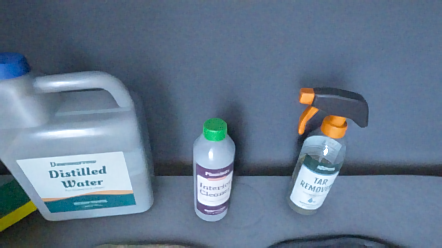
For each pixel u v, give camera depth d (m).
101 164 0.348
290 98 0.476
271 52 0.419
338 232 0.418
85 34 0.393
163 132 0.520
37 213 0.429
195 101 0.475
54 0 0.361
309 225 0.428
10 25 0.382
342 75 0.448
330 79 0.453
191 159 0.571
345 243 0.395
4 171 0.583
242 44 0.410
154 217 0.433
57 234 0.401
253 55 0.422
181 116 0.496
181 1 0.368
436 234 0.428
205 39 0.403
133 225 0.420
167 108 0.483
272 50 0.417
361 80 0.455
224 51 0.416
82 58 0.417
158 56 0.419
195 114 0.494
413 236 0.419
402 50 0.421
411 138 0.547
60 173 0.346
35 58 0.414
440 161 0.593
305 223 0.431
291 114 0.499
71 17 0.376
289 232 0.418
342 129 0.341
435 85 0.465
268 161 0.581
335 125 0.345
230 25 0.391
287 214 0.445
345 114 0.330
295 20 0.388
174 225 0.422
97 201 0.395
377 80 0.455
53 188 0.362
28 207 0.418
